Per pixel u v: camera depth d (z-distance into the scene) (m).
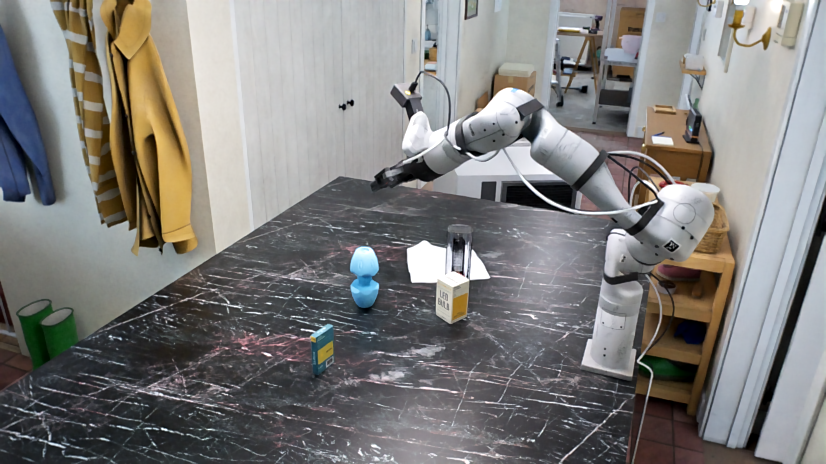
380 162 3.657
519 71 6.012
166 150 1.998
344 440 1.260
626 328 1.423
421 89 4.105
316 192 2.518
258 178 2.434
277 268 1.923
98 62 1.973
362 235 2.154
